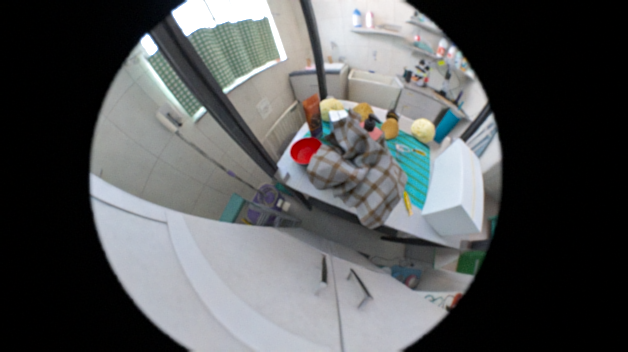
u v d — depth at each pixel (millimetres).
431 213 170
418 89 502
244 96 718
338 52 862
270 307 64
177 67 59
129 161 175
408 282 460
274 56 683
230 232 205
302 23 601
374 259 771
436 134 264
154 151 307
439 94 385
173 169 442
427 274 382
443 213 129
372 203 251
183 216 130
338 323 52
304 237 601
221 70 415
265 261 166
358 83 840
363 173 263
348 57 870
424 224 198
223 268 92
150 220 60
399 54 476
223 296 51
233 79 536
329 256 372
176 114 335
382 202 241
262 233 326
